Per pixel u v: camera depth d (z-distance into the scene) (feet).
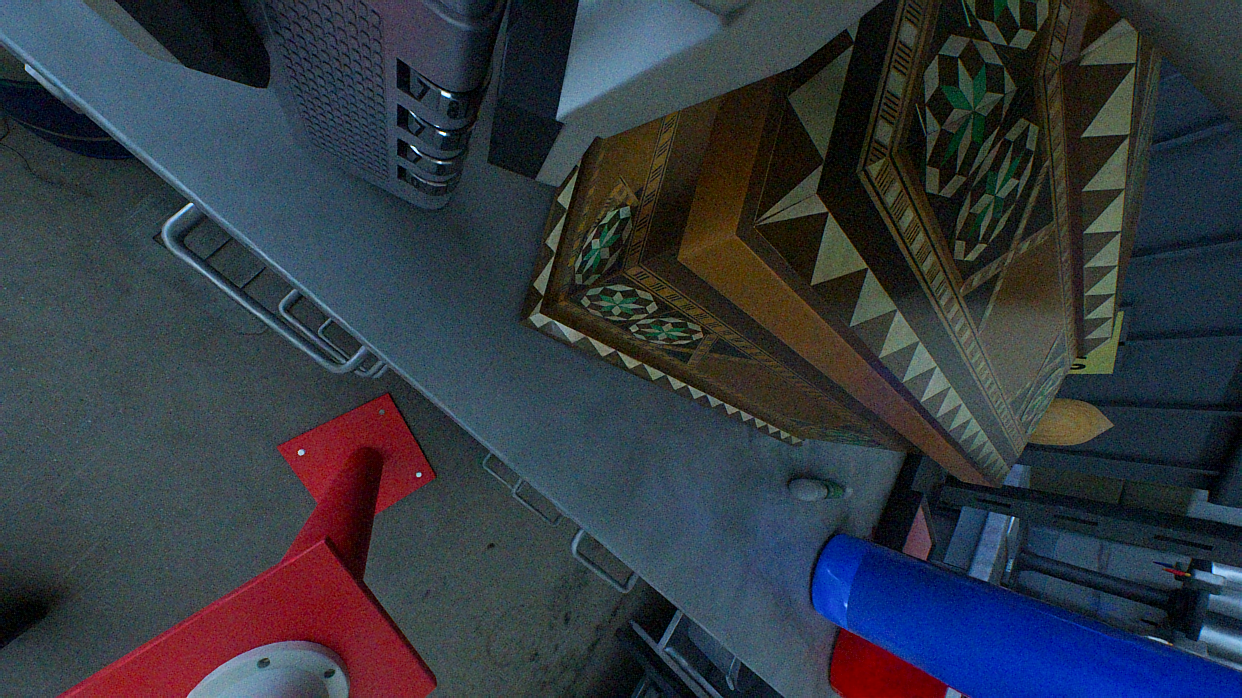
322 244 0.212
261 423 2.604
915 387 0.168
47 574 2.166
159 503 2.381
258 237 0.197
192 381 2.387
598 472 0.346
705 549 0.455
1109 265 0.187
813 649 0.688
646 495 0.385
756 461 0.492
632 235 0.174
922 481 0.896
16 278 1.967
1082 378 0.660
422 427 3.195
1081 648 0.392
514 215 0.270
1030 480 3.385
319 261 0.212
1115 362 0.604
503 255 0.270
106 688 0.612
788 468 0.542
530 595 4.042
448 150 0.171
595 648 4.694
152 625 2.440
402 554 3.247
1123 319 0.559
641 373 0.333
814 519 0.614
